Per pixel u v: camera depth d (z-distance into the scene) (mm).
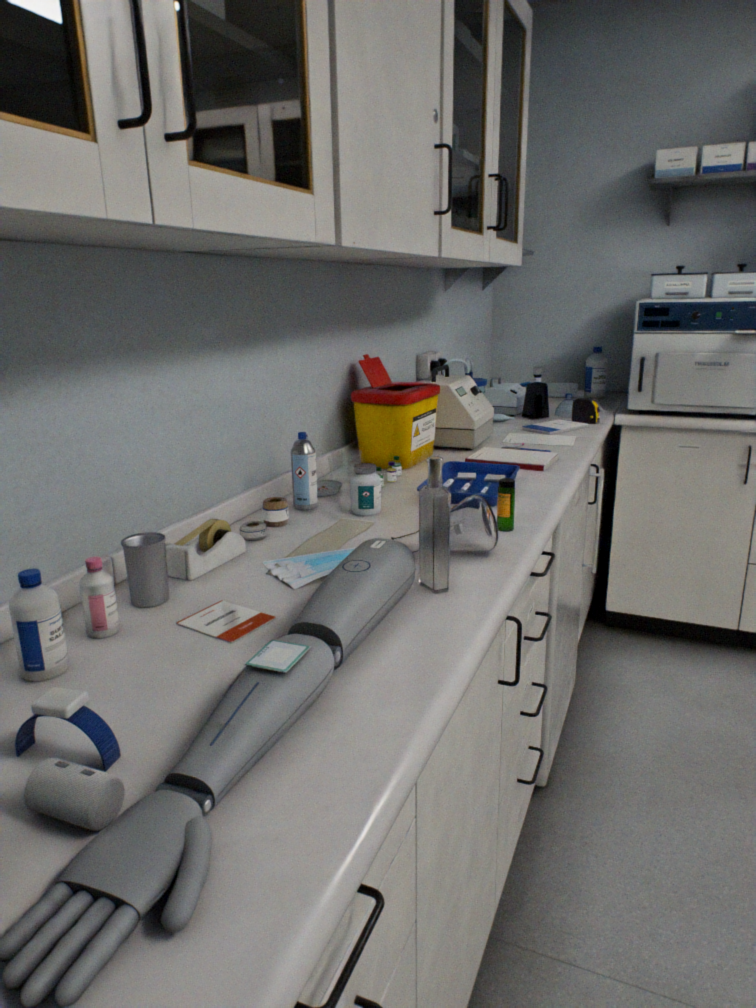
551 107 2971
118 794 639
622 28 2803
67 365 1044
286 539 1353
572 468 1846
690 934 1553
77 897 532
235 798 663
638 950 1517
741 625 2677
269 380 1561
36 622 846
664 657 2698
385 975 824
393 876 816
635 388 2561
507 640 1321
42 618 850
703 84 2751
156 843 570
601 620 3004
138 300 1165
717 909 1613
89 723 704
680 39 2741
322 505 1564
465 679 882
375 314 2058
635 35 2793
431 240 1519
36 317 987
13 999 480
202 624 1005
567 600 1997
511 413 2589
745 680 2535
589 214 3024
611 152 2931
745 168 2720
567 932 1560
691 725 2281
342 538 1351
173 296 1243
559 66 2920
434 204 1514
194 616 1030
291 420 1667
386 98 1237
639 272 3010
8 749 742
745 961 1491
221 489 1433
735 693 2456
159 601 1074
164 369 1240
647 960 1495
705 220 2867
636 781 2028
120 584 1157
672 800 1952
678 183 2749
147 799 617
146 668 896
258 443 1544
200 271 1305
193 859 558
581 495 2065
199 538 1225
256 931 526
